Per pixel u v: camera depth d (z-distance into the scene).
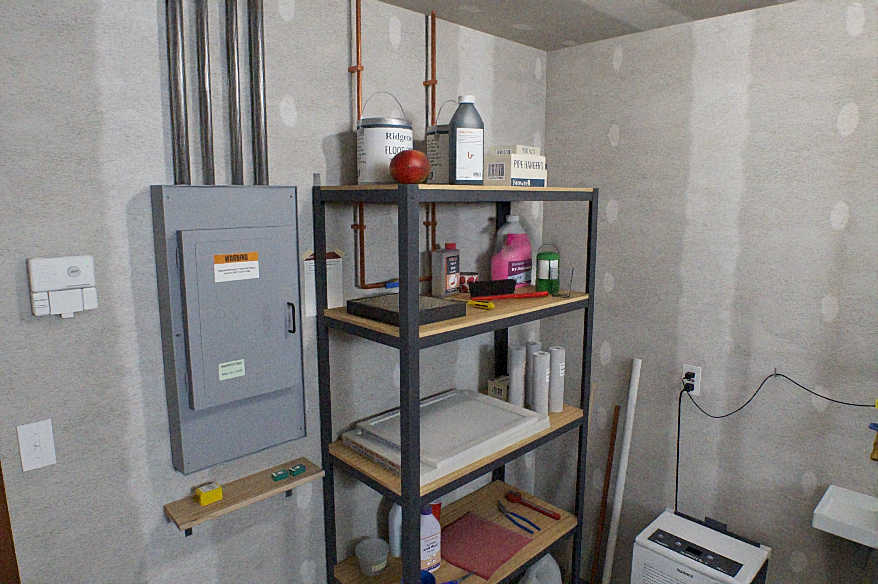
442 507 2.298
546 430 1.956
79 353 1.318
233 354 1.464
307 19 1.637
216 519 1.610
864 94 1.635
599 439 2.455
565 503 2.626
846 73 1.662
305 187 1.698
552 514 2.211
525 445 1.869
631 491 2.363
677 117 2.061
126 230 1.363
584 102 2.337
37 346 1.255
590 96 2.313
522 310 1.773
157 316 1.437
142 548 1.468
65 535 1.333
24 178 1.203
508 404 2.100
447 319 1.629
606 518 2.468
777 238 1.858
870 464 1.718
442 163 1.779
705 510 2.132
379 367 1.981
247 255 1.461
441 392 2.217
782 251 1.850
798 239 1.811
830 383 1.783
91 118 1.281
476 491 2.415
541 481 2.720
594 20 1.994
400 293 1.448
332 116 1.735
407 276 1.420
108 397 1.374
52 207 1.247
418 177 1.519
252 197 1.495
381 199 1.469
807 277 1.803
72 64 1.241
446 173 1.780
